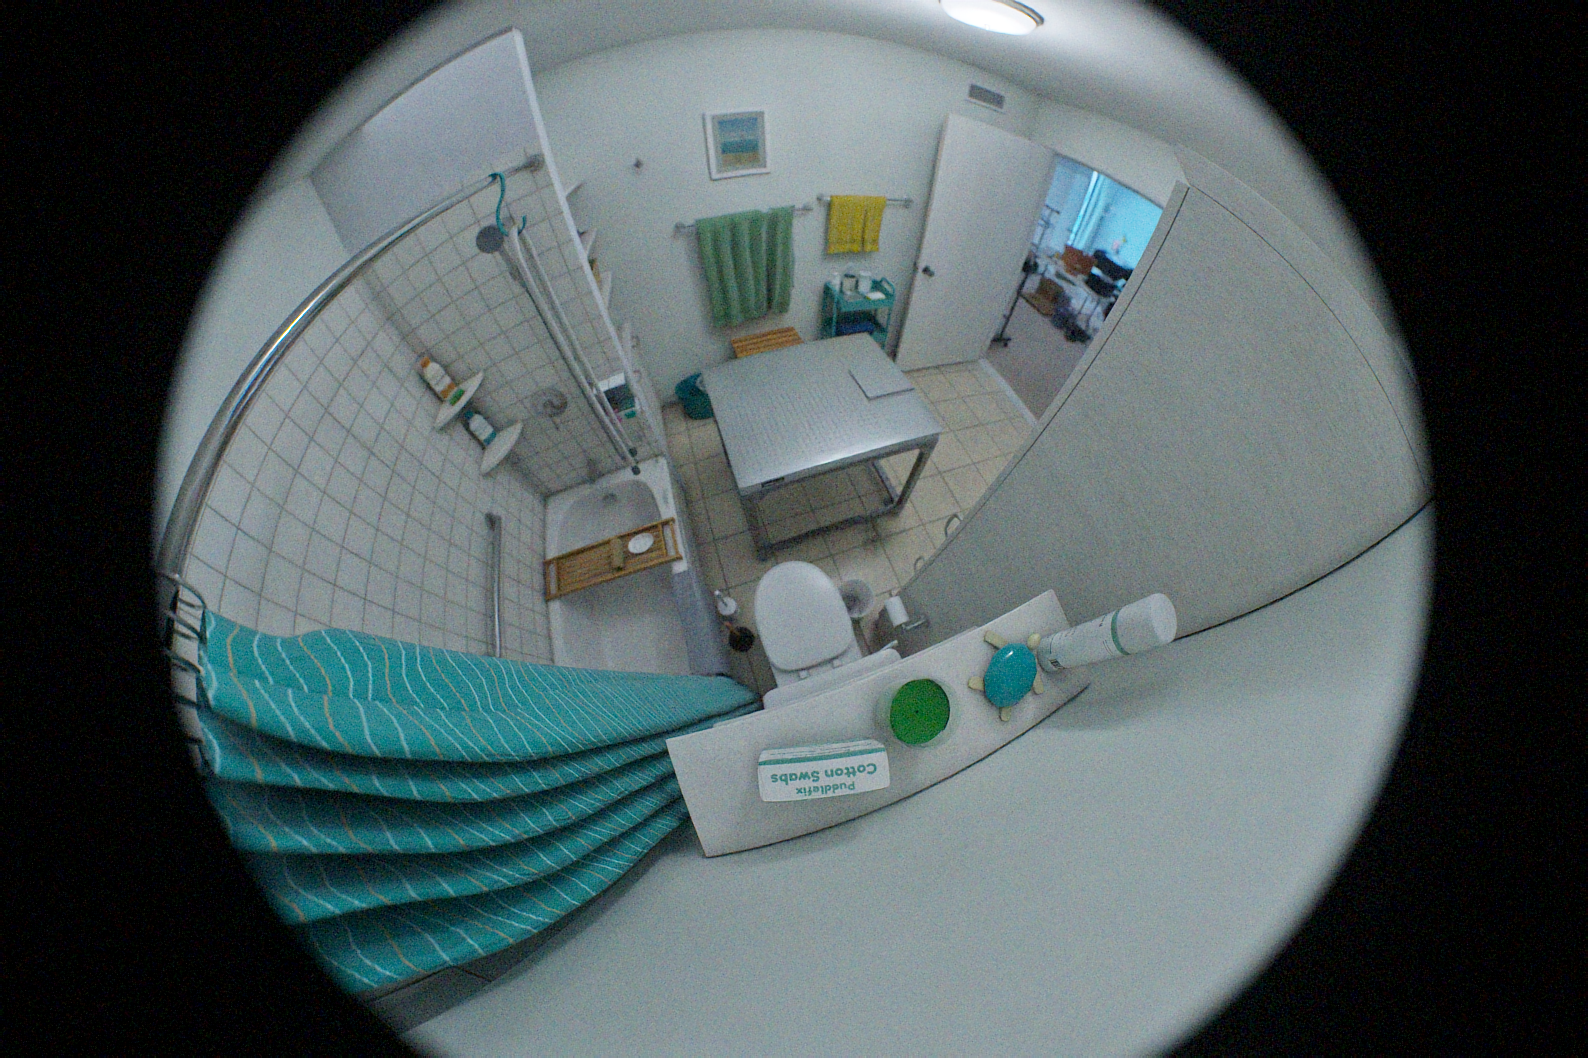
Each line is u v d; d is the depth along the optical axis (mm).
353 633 123
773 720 405
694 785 367
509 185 486
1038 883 117
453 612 842
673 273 1683
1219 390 186
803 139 1129
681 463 2325
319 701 62
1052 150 997
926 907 145
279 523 218
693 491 2230
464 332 807
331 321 302
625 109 732
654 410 2137
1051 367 2885
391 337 592
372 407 550
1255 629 158
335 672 88
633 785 337
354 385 459
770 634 1420
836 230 1649
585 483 1776
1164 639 222
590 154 878
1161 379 262
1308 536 101
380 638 150
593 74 490
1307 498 98
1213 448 217
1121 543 401
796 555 2043
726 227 1465
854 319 2373
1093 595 477
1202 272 140
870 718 404
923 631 1272
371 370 523
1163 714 196
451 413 889
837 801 360
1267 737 62
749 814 353
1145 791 129
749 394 1515
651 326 1949
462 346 844
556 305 685
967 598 912
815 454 1369
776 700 1020
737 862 305
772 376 1566
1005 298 2227
